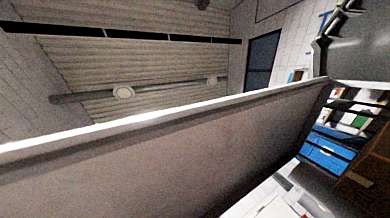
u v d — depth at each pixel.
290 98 0.706
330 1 1.851
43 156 0.221
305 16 2.185
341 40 0.834
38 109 2.061
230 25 4.236
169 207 0.541
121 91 2.636
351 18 0.863
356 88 1.814
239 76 4.453
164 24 3.299
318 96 0.950
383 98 1.419
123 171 0.339
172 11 3.267
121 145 0.262
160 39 2.164
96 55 2.850
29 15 2.190
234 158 0.666
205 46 4.129
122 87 2.642
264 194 2.463
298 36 2.364
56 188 0.269
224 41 2.837
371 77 0.886
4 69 1.744
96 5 2.543
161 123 0.328
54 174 0.255
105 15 2.674
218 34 4.221
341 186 0.543
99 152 0.245
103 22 2.690
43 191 0.258
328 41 0.900
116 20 2.772
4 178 0.188
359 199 0.495
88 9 2.496
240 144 0.632
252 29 3.382
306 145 2.704
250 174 0.930
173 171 0.449
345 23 0.877
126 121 0.296
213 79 3.770
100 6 2.582
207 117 0.362
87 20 2.553
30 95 1.993
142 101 3.839
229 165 0.672
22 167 0.197
